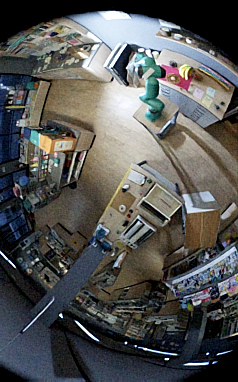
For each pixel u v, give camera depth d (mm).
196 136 1419
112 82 1549
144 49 511
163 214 1452
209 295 996
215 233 1286
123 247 2262
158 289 3427
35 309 1086
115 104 1824
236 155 1068
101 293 6472
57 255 7330
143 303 3290
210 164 1492
